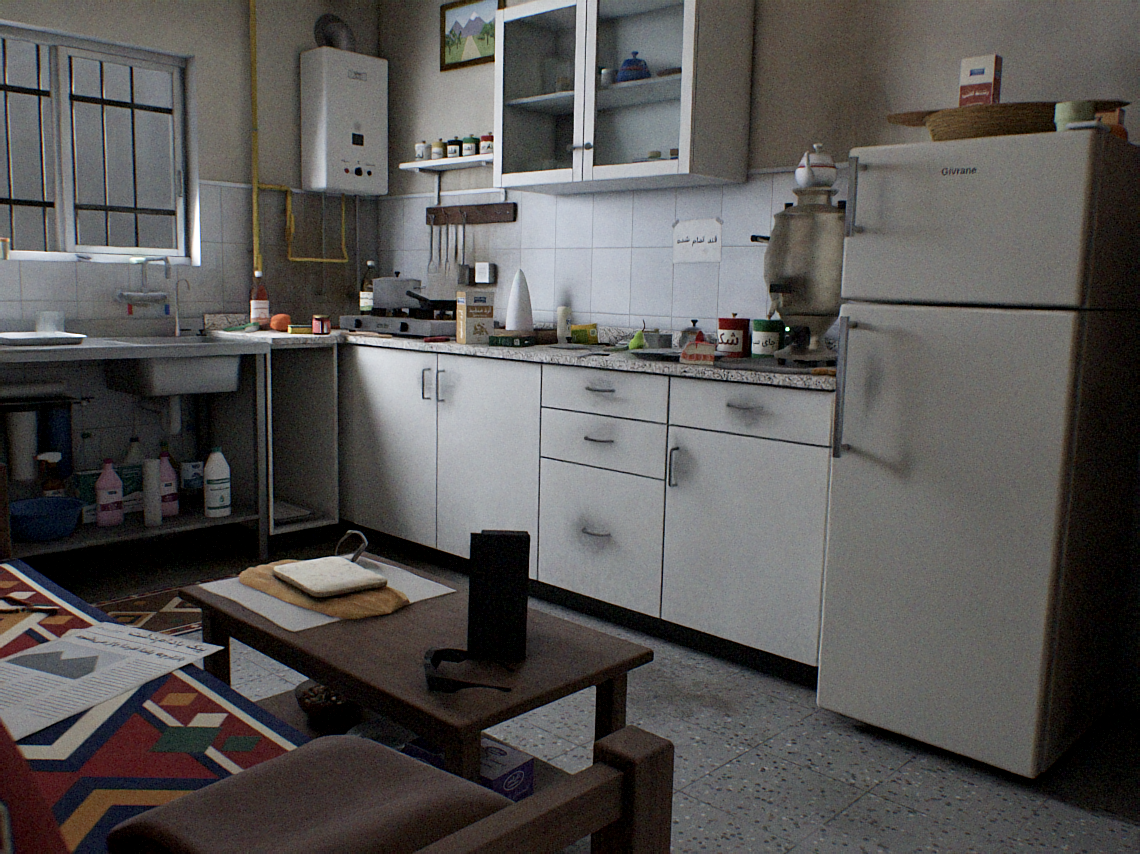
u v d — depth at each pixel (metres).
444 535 3.746
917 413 2.306
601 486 3.172
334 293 4.638
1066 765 2.352
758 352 3.196
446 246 4.376
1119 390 2.332
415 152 4.530
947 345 2.244
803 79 3.161
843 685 2.498
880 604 2.410
